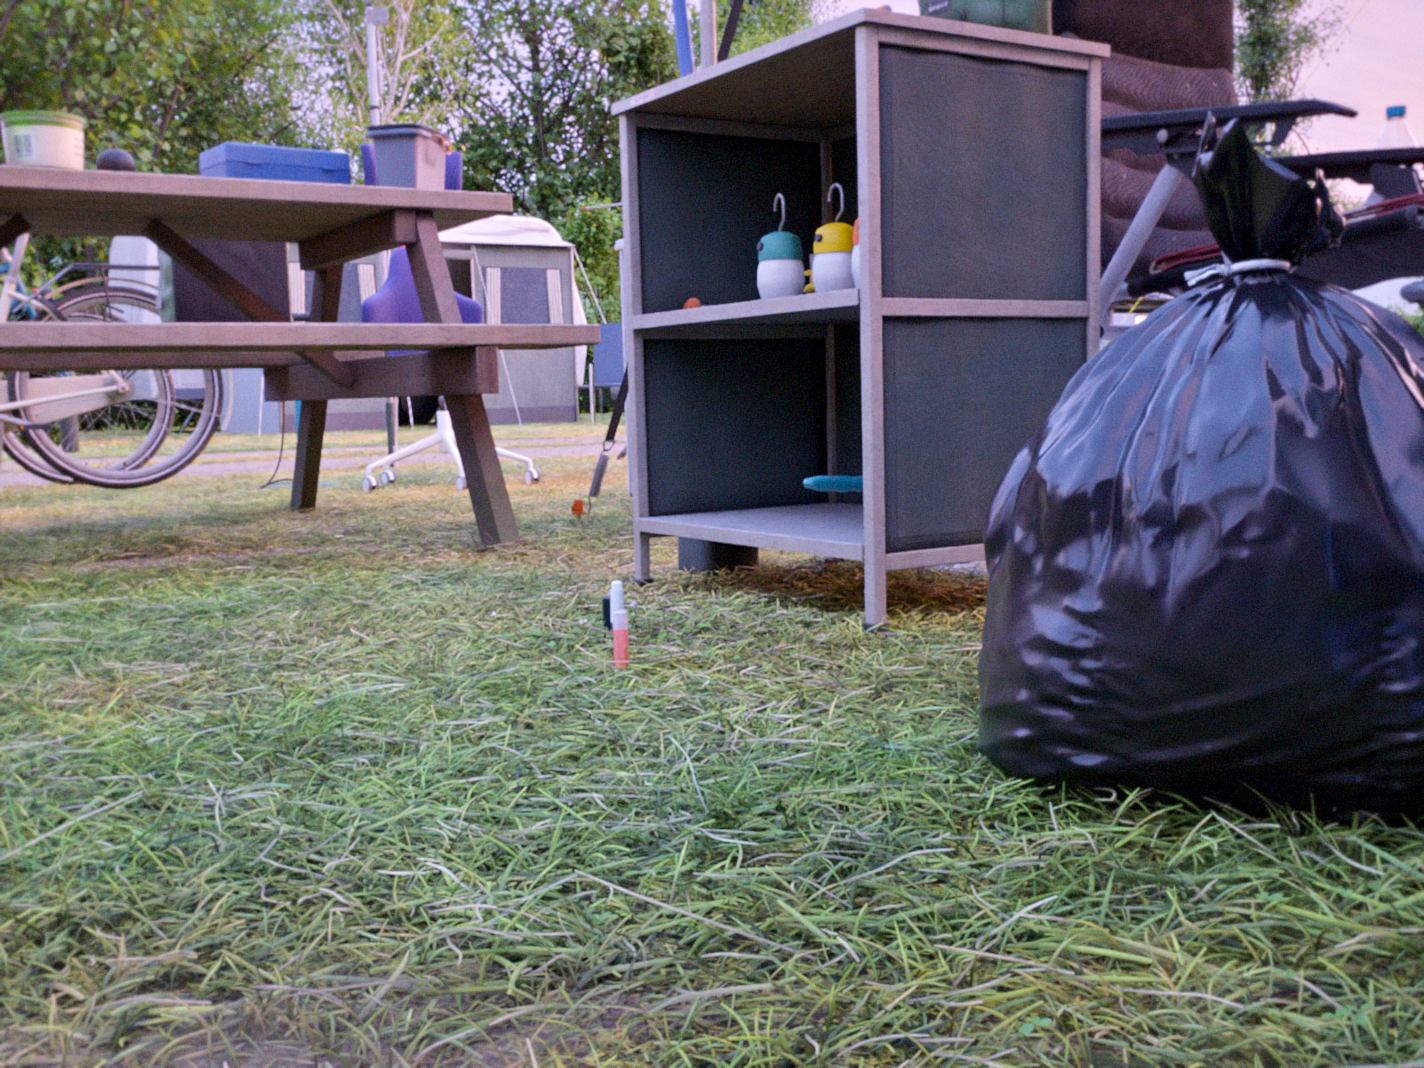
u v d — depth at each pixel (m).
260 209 2.920
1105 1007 0.682
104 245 17.652
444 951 0.769
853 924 0.796
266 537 3.083
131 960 0.773
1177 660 0.910
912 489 1.760
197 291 3.579
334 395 3.368
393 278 4.900
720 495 2.296
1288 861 0.859
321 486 4.877
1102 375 1.043
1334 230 1.056
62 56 19.447
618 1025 0.677
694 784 1.036
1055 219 1.856
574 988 0.716
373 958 0.767
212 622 1.951
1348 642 0.873
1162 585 0.915
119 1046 0.669
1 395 4.786
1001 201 1.802
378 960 0.764
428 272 2.931
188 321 3.572
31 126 2.640
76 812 0.998
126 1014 0.680
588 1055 0.647
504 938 0.769
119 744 1.235
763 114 2.207
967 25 1.730
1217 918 0.752
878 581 1.729
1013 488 1.095
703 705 1.352
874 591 1.727
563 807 0.972
